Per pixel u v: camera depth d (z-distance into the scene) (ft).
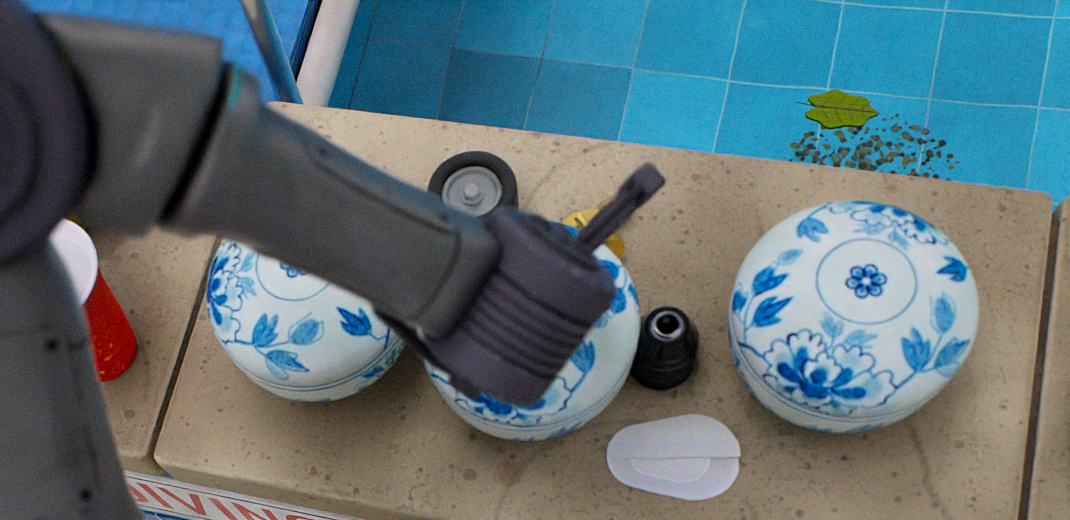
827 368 1.935
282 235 1.226
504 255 1.348
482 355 1.386
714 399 2.257
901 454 2.162
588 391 2.027
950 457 2.145
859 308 1.921
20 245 1.097
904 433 2.173
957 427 2.159
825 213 2.023
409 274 1.294
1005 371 2.176
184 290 2.540
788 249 2.002
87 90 1.082
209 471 2.412
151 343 2.514
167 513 3.366
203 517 3.221
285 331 2.119
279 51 2.733
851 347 1.919
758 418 2.230
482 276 1.348
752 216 2.361
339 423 2.380
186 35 1.138
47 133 1.054
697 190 2.401
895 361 1.911
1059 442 2.116
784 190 2.367
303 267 1.280
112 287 2.575
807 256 1.975
